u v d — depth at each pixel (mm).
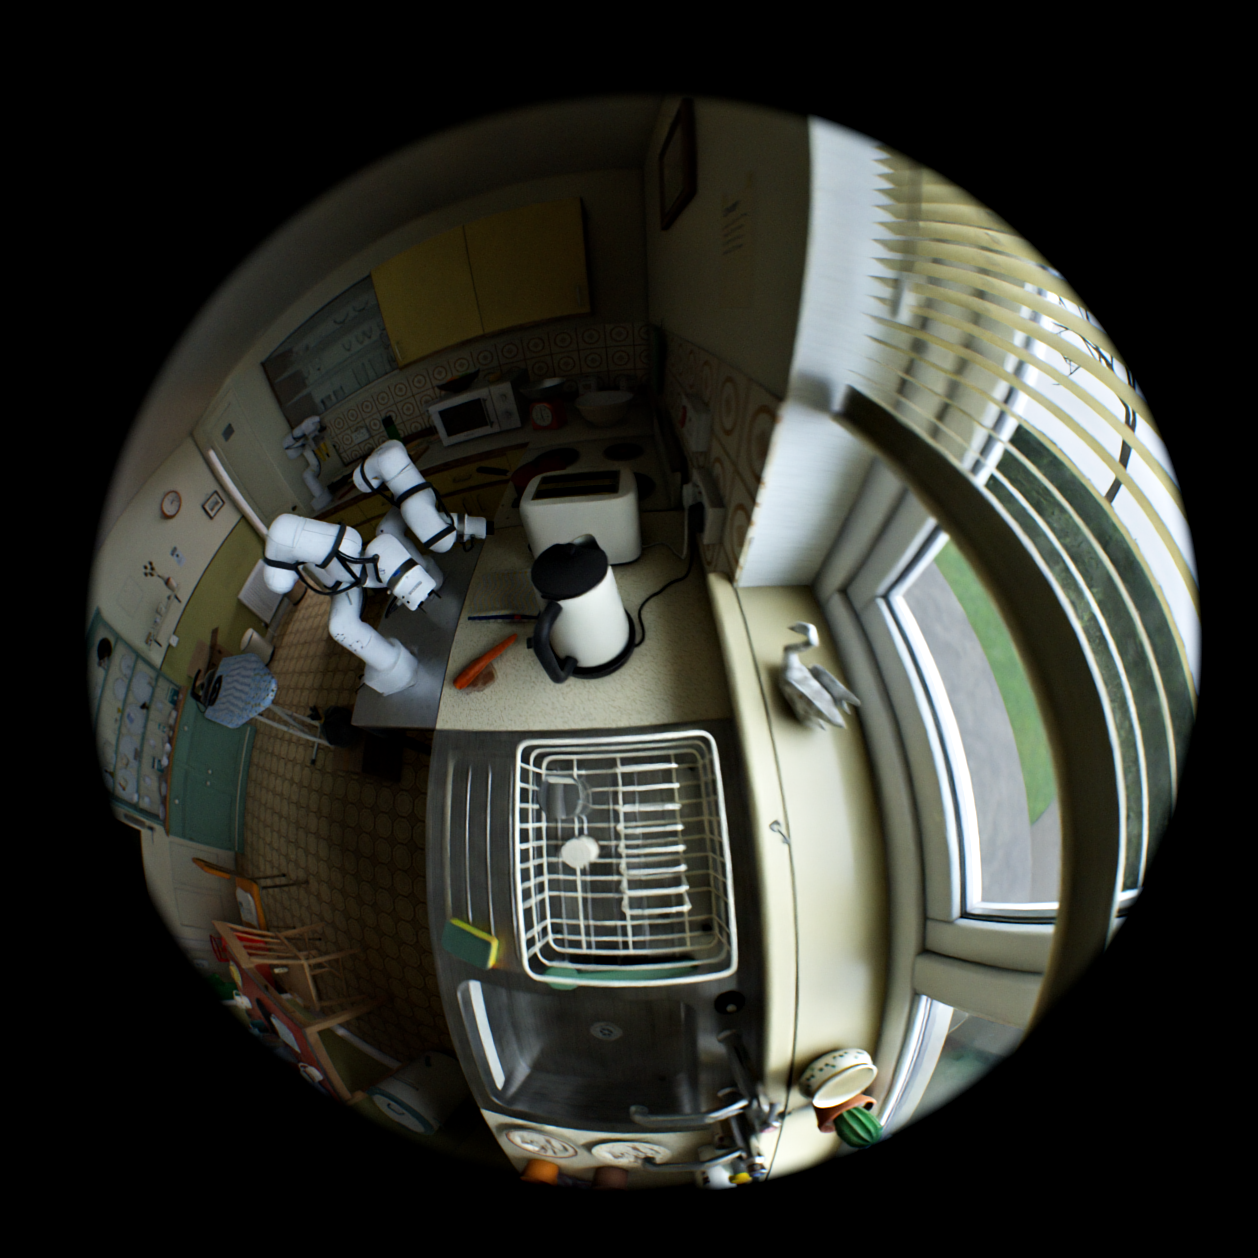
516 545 799
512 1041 270
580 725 547
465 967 298
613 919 378
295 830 989
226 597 1179
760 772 357
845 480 321
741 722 396
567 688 585
